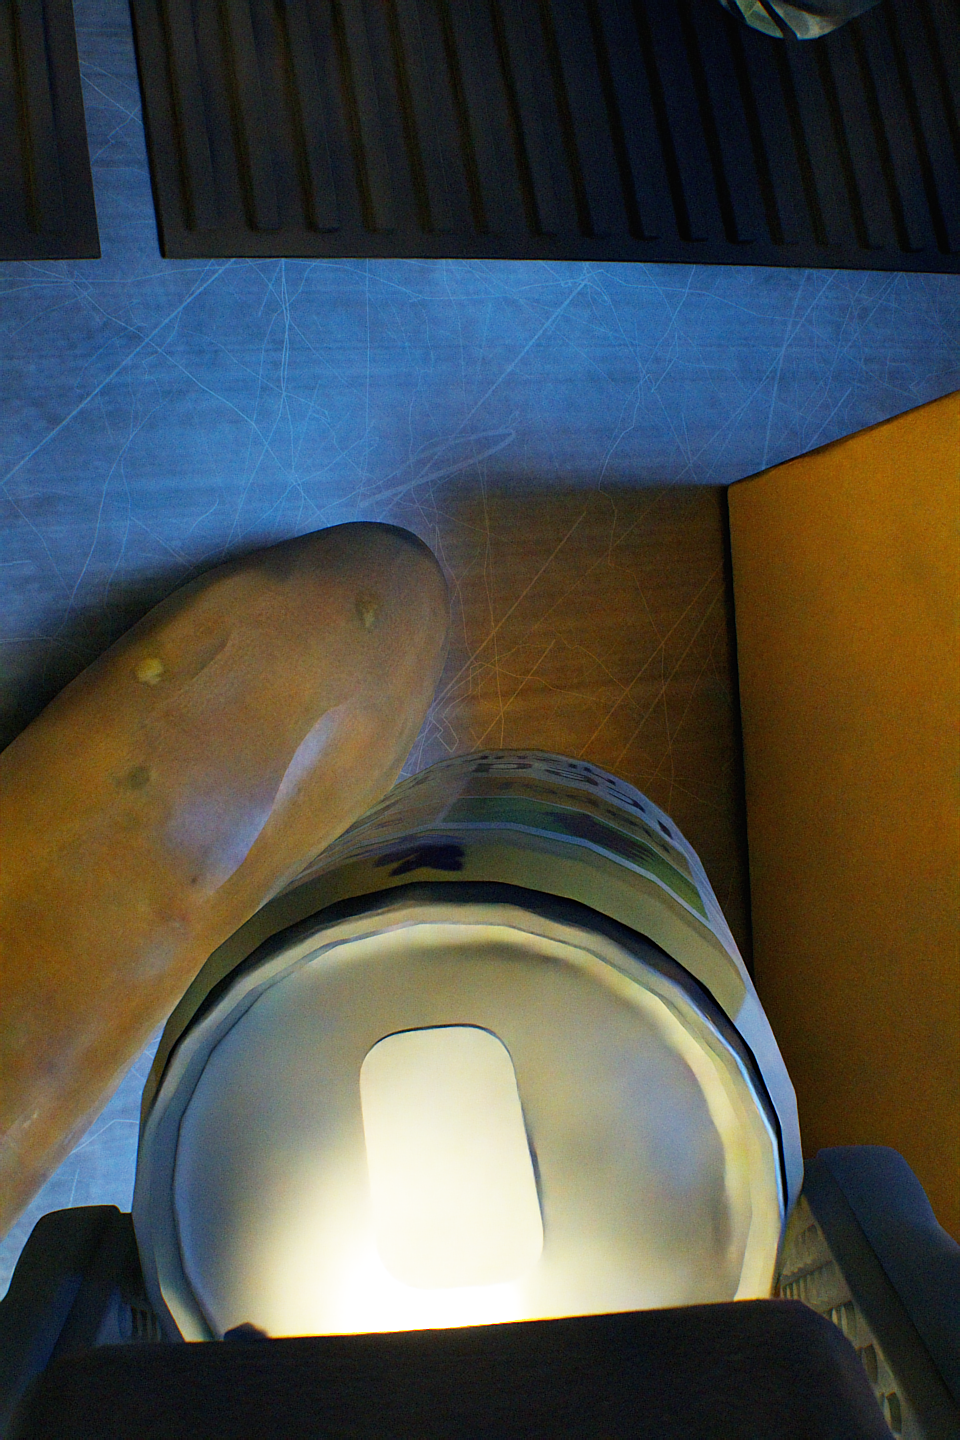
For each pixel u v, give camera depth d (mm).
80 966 340
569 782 251
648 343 477
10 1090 335
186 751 350
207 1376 72
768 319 496
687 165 485
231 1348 75
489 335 456
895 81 529
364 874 173
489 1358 72
